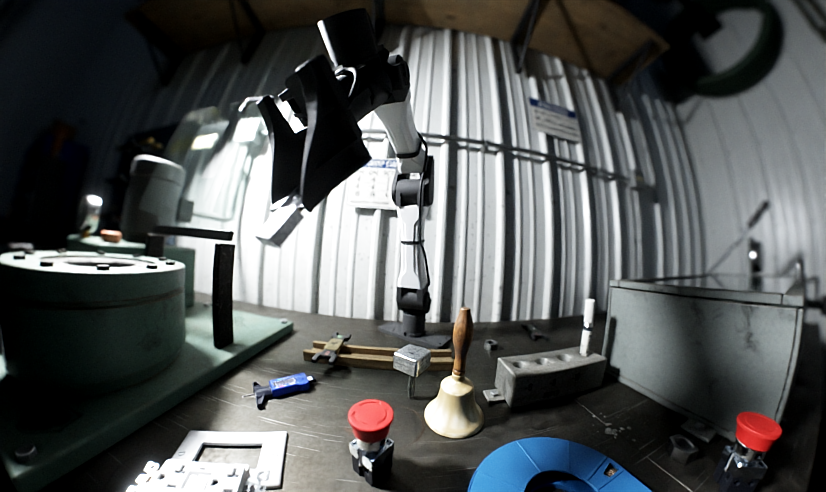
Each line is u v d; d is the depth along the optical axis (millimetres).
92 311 70
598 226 775
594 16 547
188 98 643
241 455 108
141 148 504
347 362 324
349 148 178
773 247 421
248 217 636
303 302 635
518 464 125
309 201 154
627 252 784
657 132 909
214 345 236
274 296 624
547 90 824
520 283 716
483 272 706
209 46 657
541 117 777
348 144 164
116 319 92
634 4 1056
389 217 692
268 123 166
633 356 232
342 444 158
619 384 237
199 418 124
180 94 634
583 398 226
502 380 267
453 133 746
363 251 673
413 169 437
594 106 860
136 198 242
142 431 71
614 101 840
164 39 473
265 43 712
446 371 339
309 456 134
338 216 672
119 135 561
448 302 684
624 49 643
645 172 857
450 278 693
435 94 758
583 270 750
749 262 269
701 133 869
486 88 788
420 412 227
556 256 742
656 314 210
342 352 363
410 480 126
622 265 778
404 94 278
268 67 685
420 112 743
